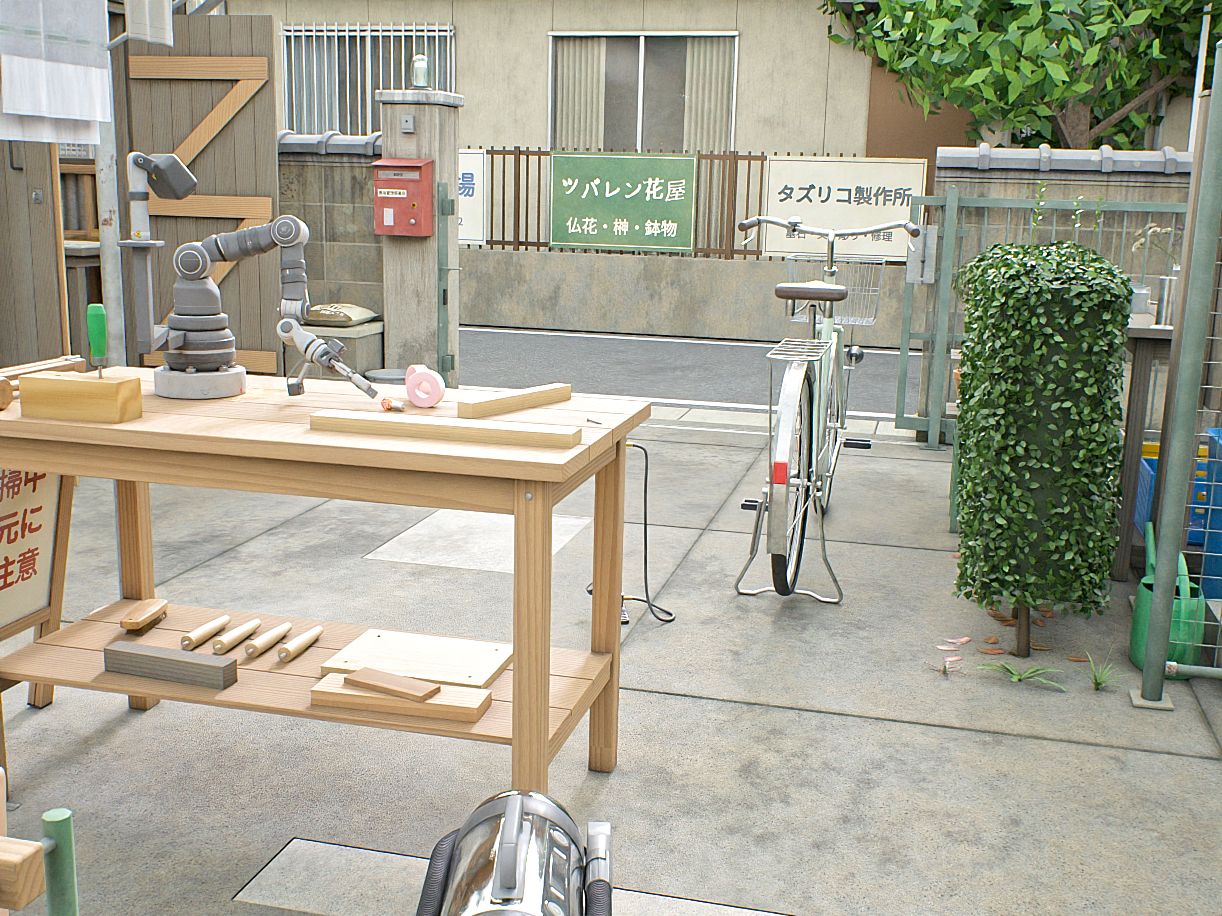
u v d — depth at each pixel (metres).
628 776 2.655
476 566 4.068
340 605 3.664
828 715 2.990
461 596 3.772
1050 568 3.277
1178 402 2.958
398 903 2.168
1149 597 3.297
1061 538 3.221
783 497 3.393
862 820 2.497
